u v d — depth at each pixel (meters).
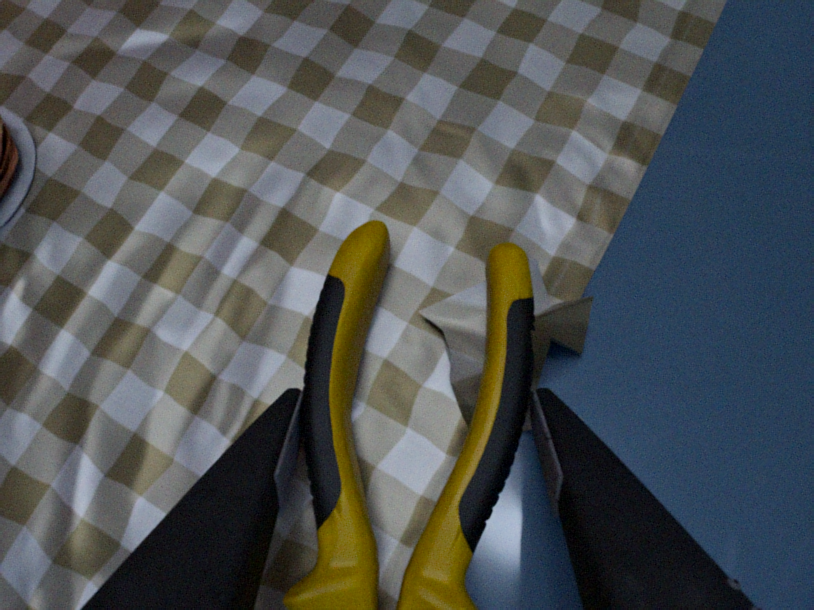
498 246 0.189
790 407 0.186
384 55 0.239
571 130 0.223
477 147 0.223
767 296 0.198
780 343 0.193
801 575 0.170
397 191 0.219
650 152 0.218
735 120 0.221
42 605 0.180
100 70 0.247
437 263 0.209
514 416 0.169
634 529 0.128
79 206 0.226
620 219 0.210
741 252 0.204
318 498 0.164
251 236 0.217
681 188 0.213
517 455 0.187
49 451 0.196
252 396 0.198
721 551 0.174
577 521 0.134
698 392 0.190
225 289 0.211
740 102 0.223
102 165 0.231
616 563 0.120
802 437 0.183
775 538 0.174
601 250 0.207
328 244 0.214
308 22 0.247
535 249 0.208
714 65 0.230
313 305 0.207
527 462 0.187
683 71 0.228
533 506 0.182
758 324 0.196
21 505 0.191
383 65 0.238
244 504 0.137
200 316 0.208
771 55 0.230
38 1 0.263
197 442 0.194
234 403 0.198
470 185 0.218
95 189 0.228
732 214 0.209
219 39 0.248
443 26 0.242
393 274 0.209
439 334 0.201
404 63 0.237
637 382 0.192
